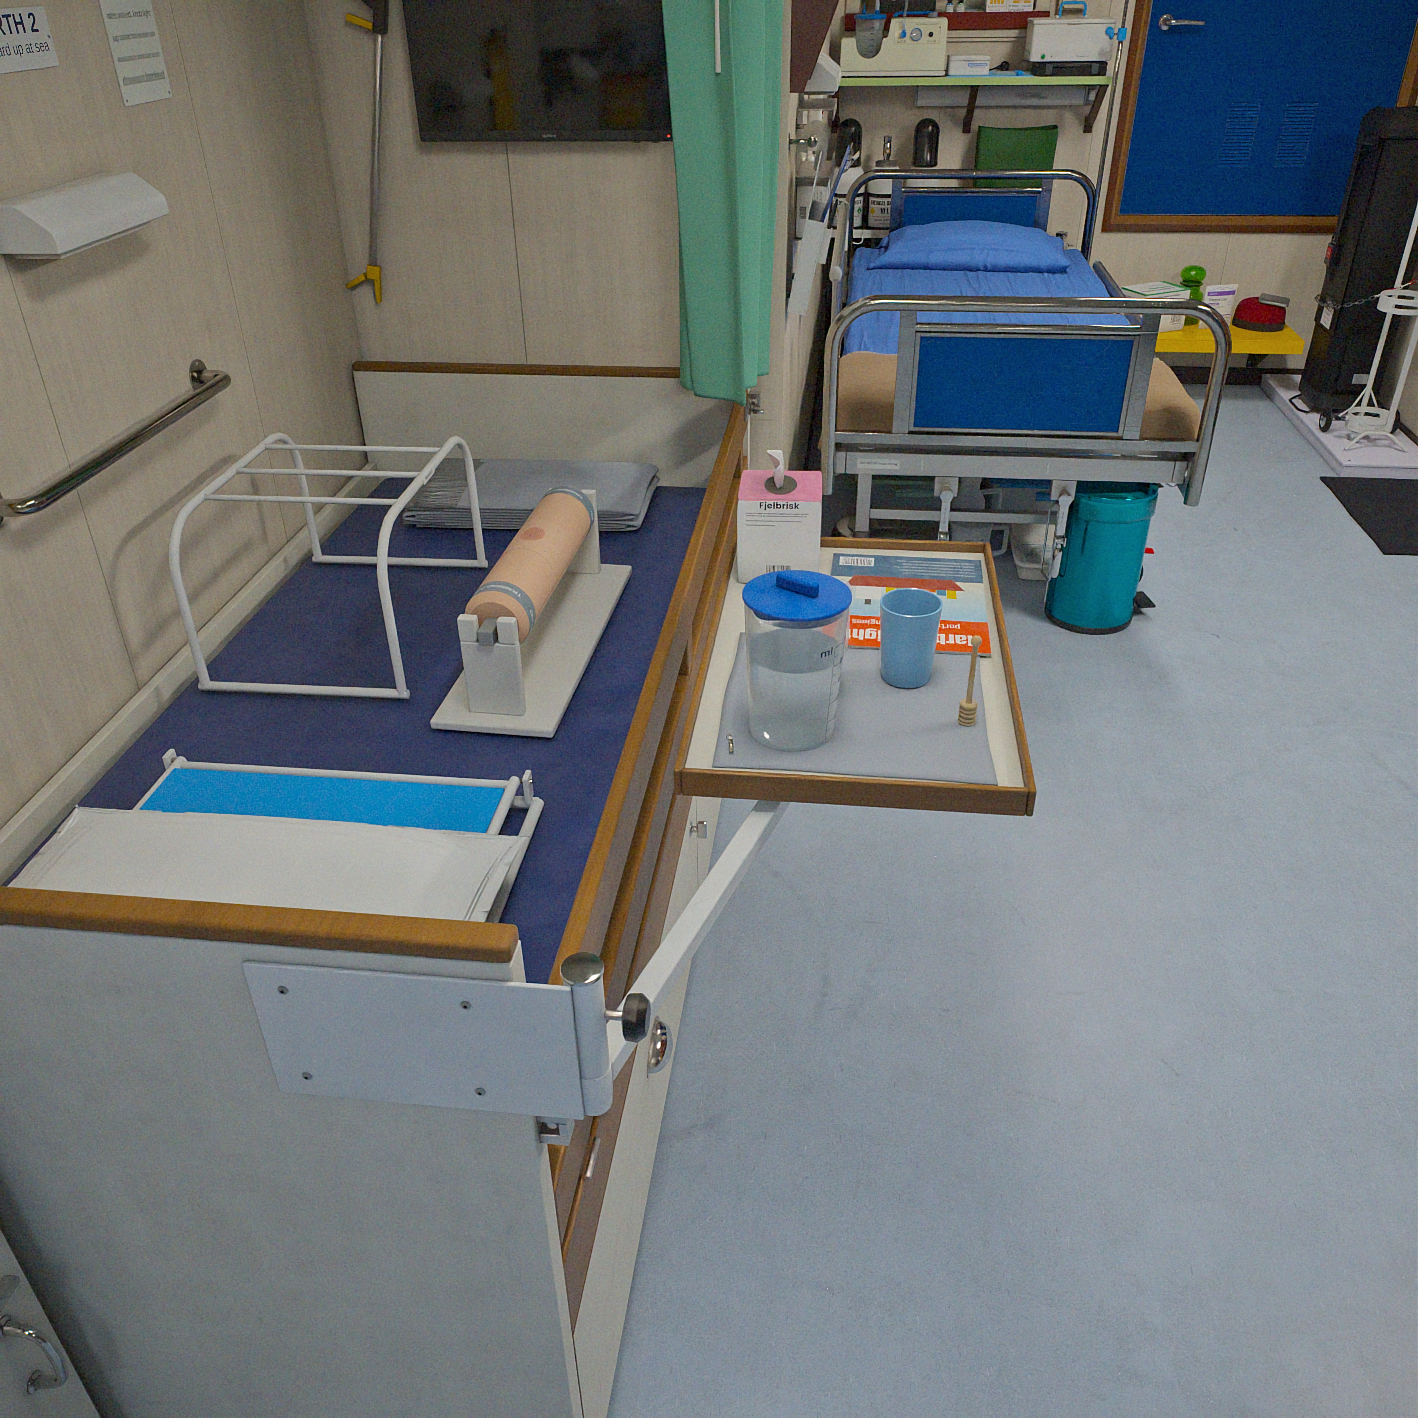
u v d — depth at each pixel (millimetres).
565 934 1188
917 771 1274
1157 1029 2092
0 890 972
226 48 2176
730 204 2131
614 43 2374
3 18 1612
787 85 2430
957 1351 1616
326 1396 1299
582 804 1729
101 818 1523
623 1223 1523
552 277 2690
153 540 2028
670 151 2522
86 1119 1086
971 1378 1585
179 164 2047
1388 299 4105
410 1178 1073
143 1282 1221
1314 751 2805
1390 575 3580
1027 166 4686
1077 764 2775
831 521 3985
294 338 2497
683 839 1930
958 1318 1655
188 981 970
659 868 1681
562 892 1568
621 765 1434
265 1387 1305
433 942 914
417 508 2554
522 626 1855
